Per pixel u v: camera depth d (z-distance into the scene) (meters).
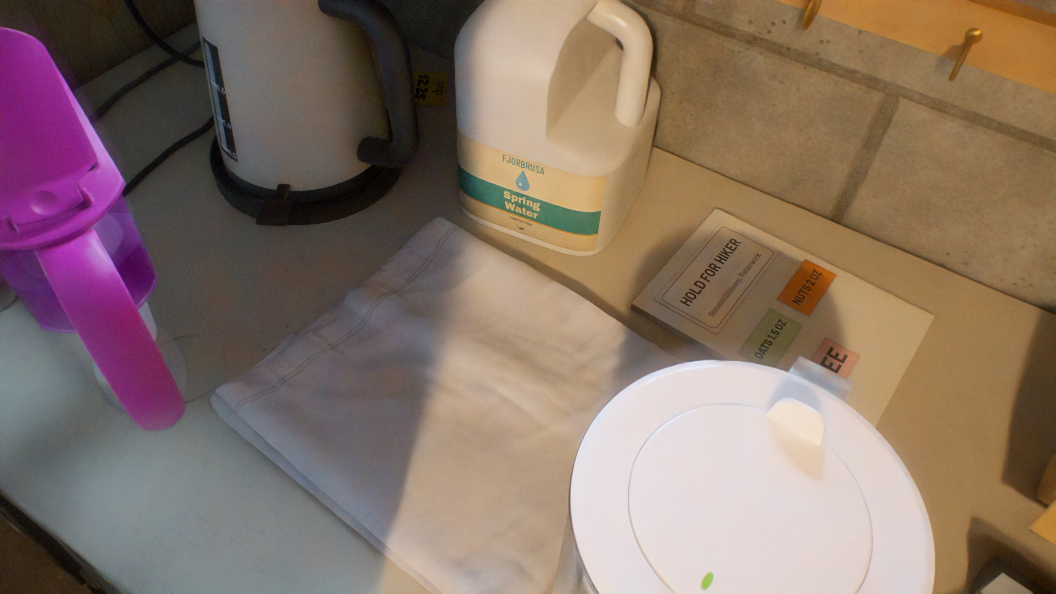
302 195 0.723
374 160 0.713
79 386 0.617
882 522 0.322
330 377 0.619
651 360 0.634
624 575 0.303
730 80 0.747
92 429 0.593
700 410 0.351
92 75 0.872
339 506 0.556
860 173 0.742
